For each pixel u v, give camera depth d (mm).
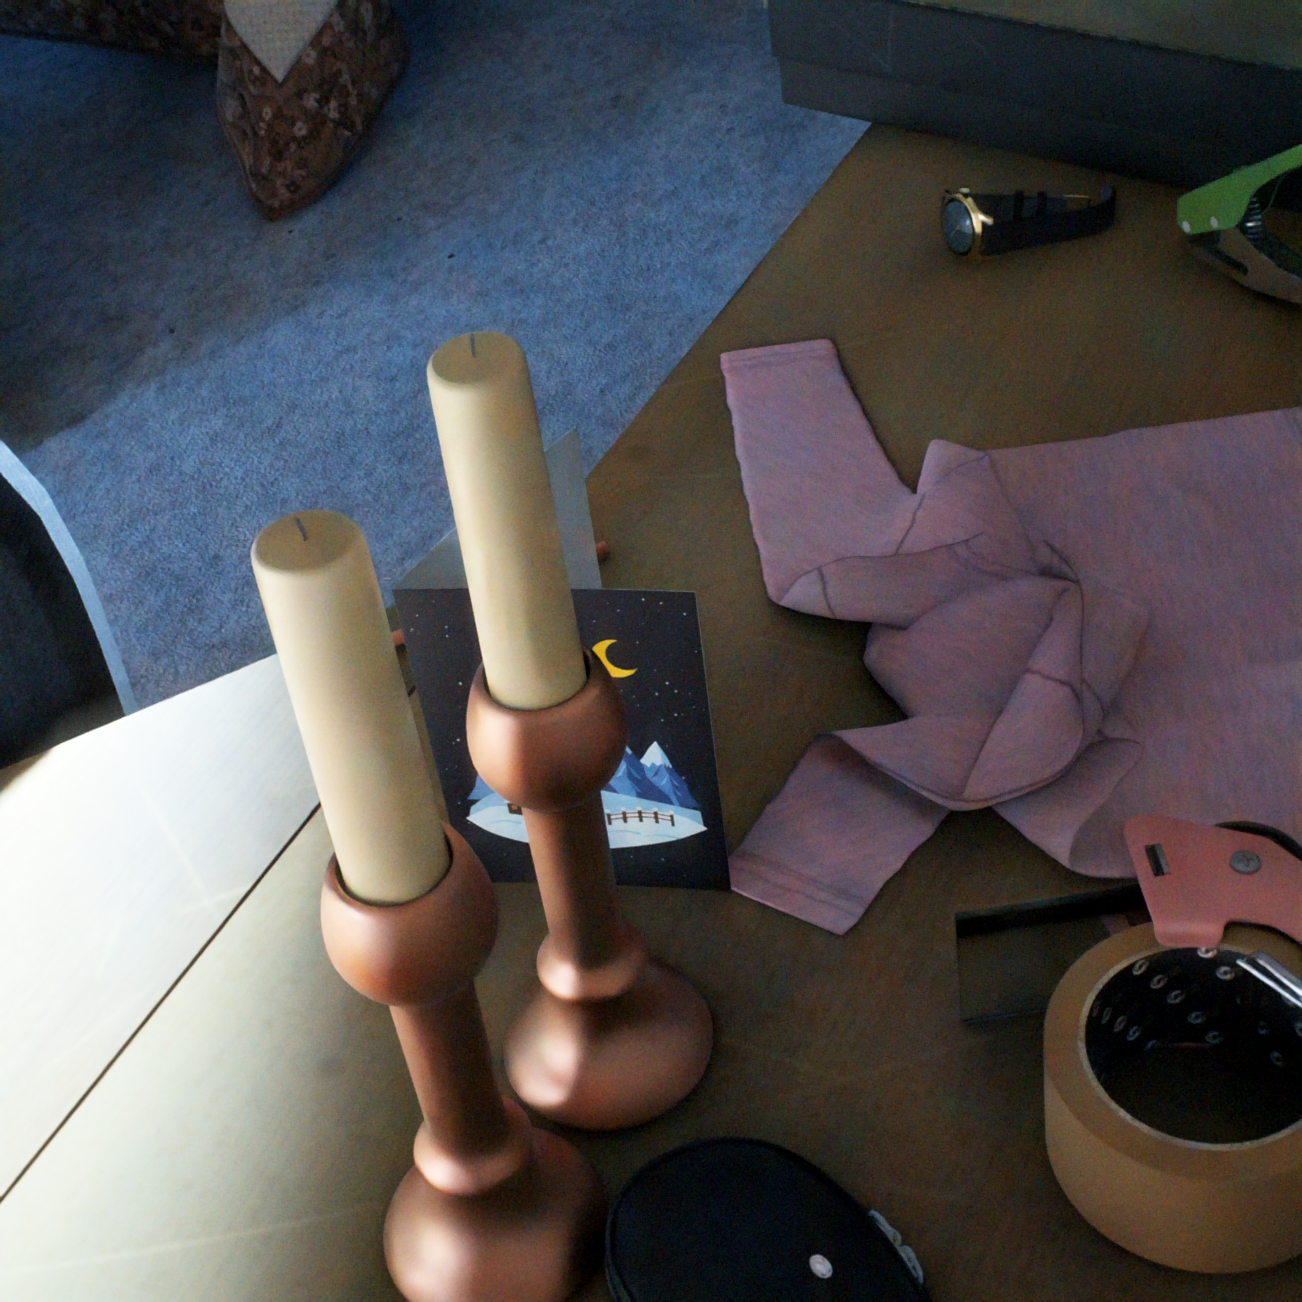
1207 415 961
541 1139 678
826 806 798
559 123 2804
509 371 528
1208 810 774
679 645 694
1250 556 879
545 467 556
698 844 759
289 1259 676
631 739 728
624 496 965
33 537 882
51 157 2902
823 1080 705
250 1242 682
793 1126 692
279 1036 746
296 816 831
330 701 499
